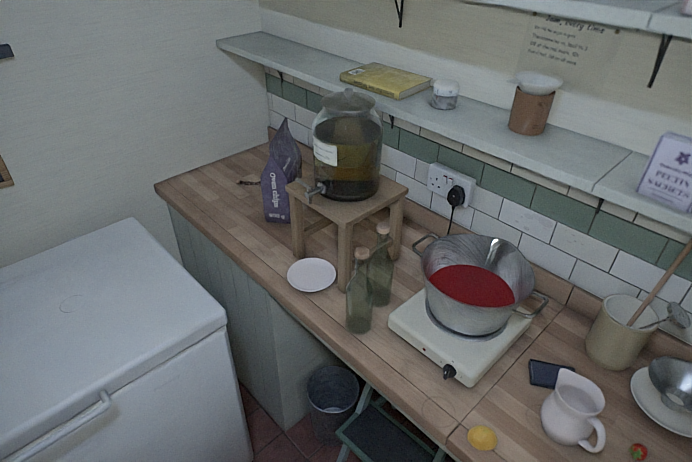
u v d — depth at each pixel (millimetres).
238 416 1516
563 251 1174
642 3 692
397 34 1281
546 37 993
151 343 1141
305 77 1338
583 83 976
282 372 1643
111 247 1444
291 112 1804
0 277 1328
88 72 1392
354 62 1424
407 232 1476
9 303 1246
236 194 1650
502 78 1106
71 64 1351
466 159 1275
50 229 1520
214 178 1740
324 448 1811
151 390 1181
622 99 934
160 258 1404
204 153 1804
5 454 957
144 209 1729
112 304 1247
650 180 794
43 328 1176
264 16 1690
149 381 1161
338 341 1117
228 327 1850
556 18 963
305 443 1827
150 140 1625
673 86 862
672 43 837
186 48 1569
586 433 871
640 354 1094
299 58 1453
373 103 1071
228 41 1607
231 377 1396
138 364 1105
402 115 1122
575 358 1083
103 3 1339
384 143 1495
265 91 1876
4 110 1287
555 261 1199
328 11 1441
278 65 1411
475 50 1128
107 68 1424
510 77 1090
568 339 1129
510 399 993
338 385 1863
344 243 1141
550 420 895
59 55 1320
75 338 1151
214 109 1749
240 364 1944
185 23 1529
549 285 1229
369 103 1067
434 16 1173
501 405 982
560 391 940
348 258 1179
